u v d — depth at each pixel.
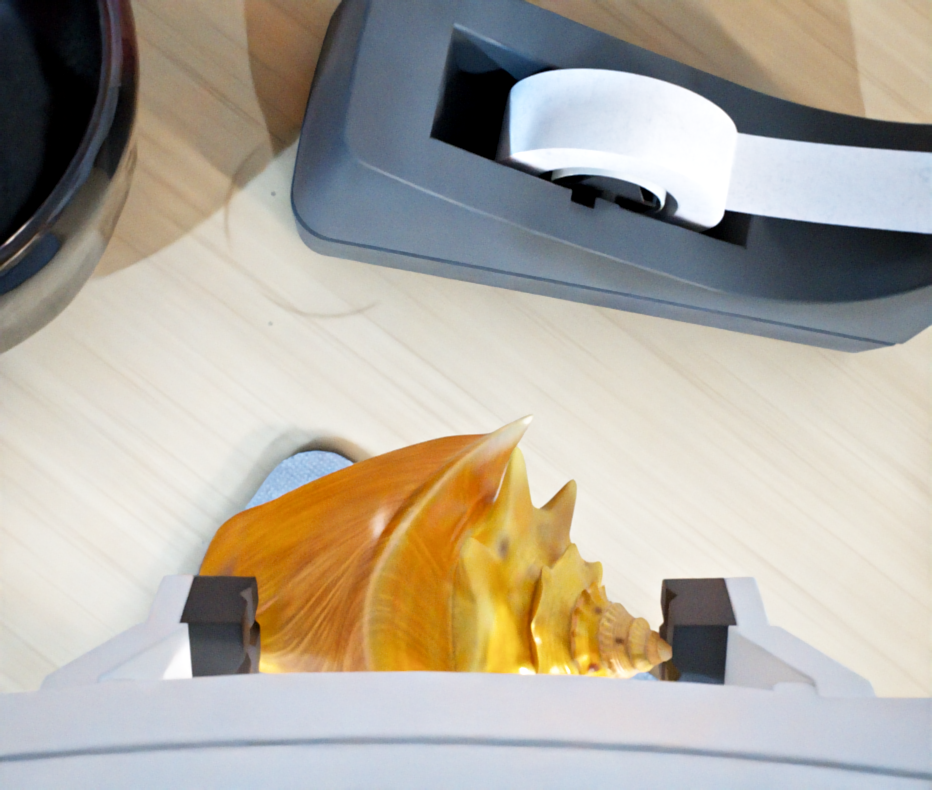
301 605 0.257
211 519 0.392
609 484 0.407
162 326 0.398
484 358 0.408
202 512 0.392
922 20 0.441
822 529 0.413
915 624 0.412
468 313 0.410
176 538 0.390
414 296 0.408
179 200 0.404
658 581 0.405
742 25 0.433
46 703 0.088
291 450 0.398
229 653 0.246
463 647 0.241
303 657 0.258
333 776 0.080
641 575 0.404
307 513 0.264
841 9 0.438
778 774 0.081
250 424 0.397
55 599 0.384
